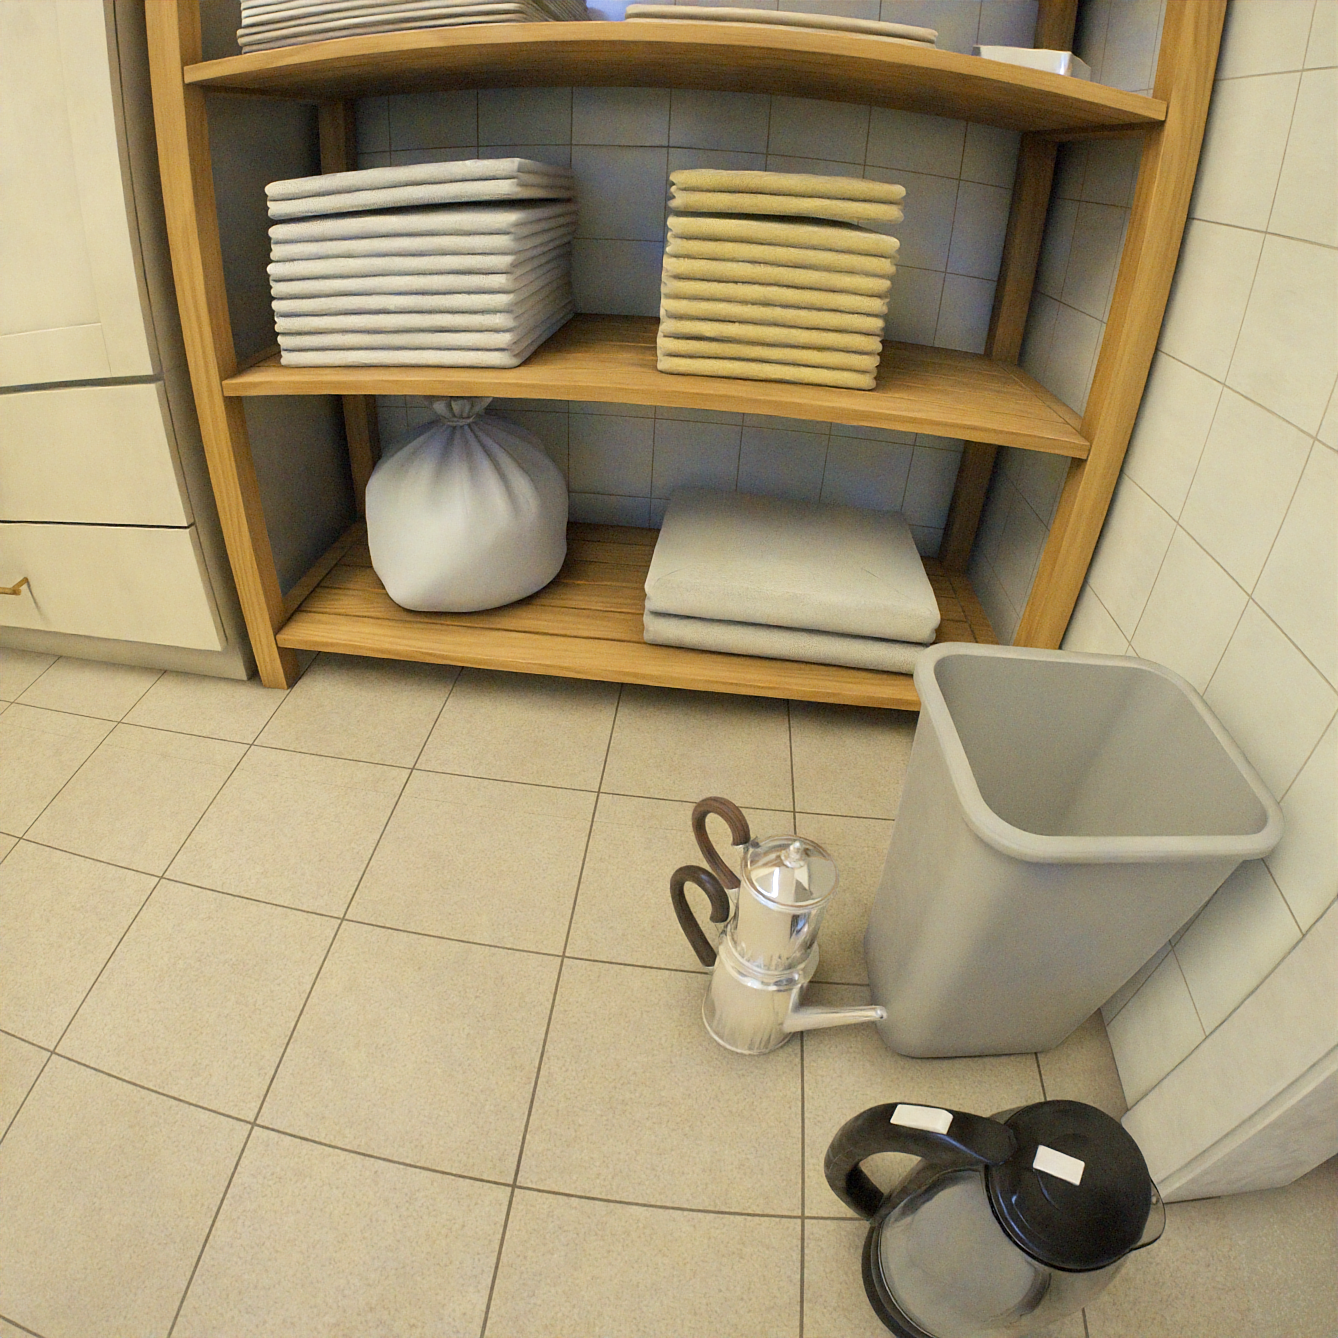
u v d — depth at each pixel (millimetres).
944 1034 638
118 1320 427
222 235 880
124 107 640
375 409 1319
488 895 841
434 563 1029
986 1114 629
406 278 807
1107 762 678
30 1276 436
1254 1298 443
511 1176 583
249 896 810
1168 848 445
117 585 1001
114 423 851
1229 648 586
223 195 859
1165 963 615
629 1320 485
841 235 755
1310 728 471
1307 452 483
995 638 1138
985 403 866
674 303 808
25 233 715
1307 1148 461
